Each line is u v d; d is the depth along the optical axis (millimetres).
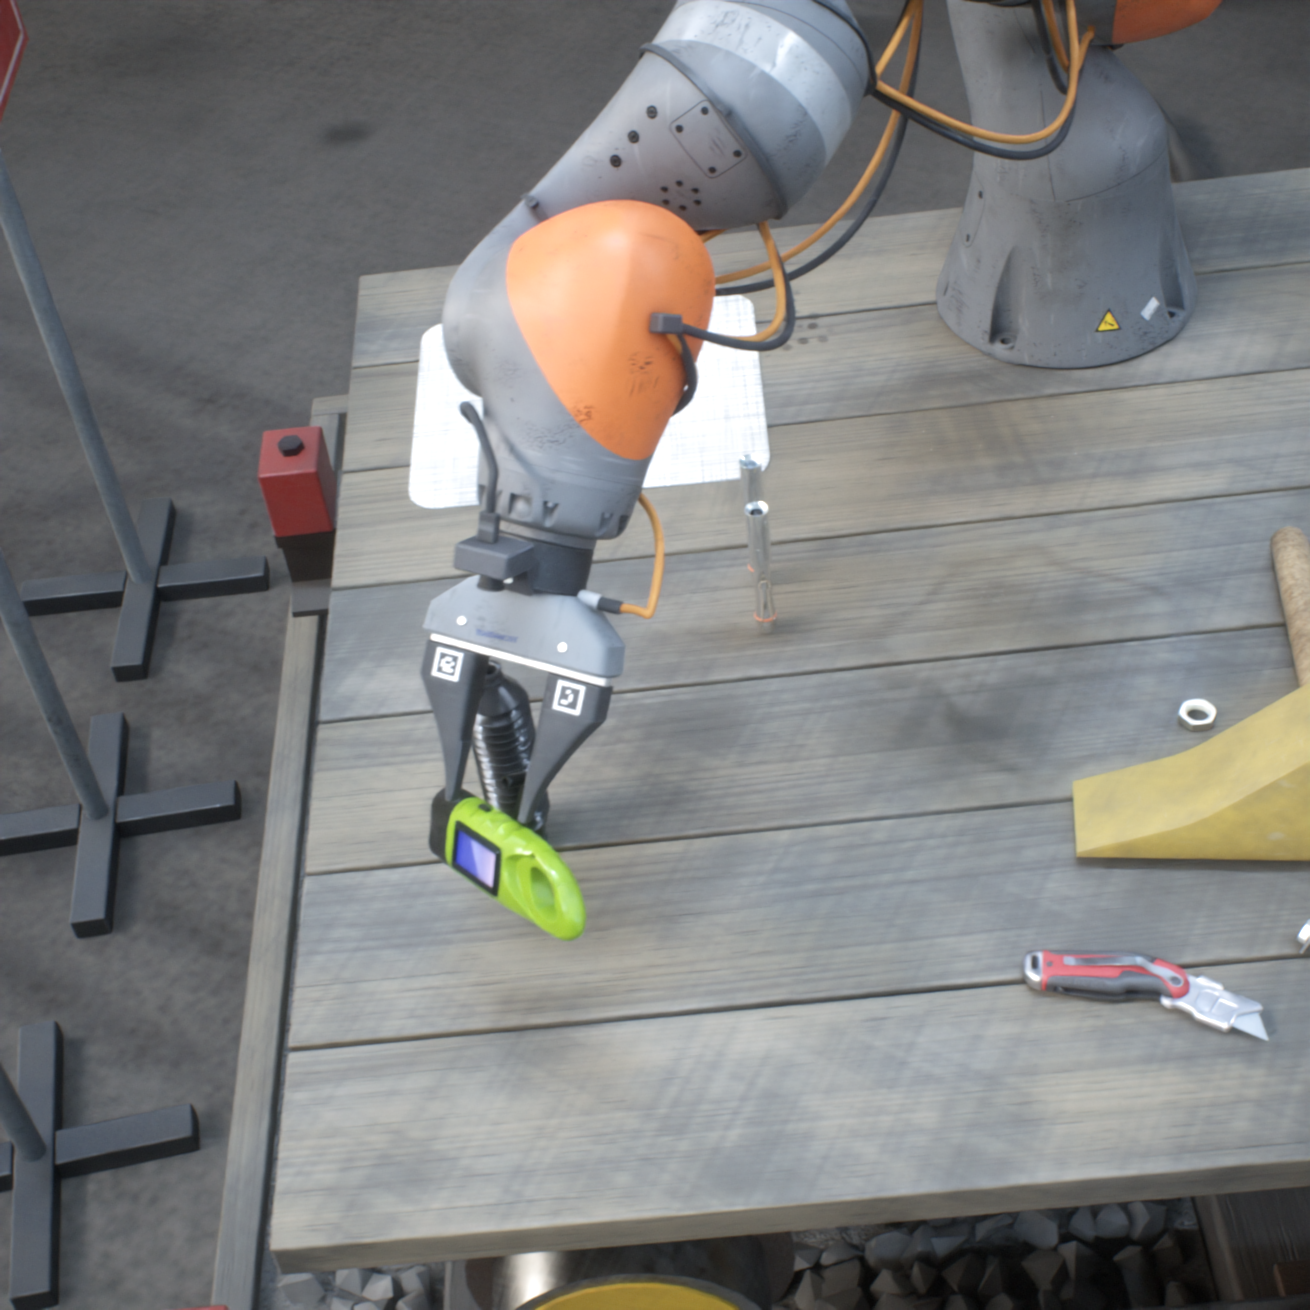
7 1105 2040
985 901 1522
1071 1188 1364
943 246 2107
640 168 1334
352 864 1616
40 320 2434
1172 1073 1403
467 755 1352
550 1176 1401
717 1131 1411
